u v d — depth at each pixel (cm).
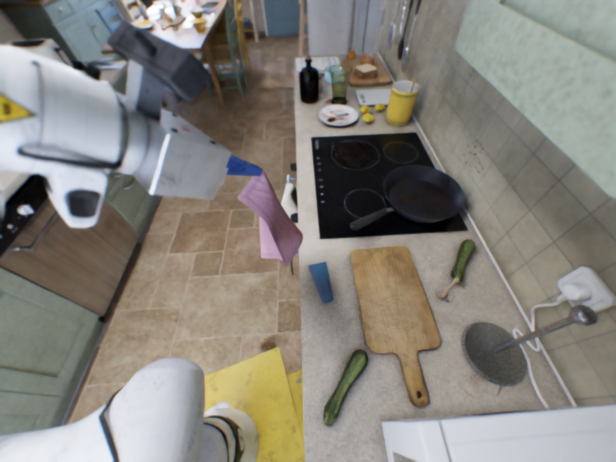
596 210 50.4
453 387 59.2
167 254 188.7
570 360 57.3
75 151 19.5
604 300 49.0
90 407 132.4
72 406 132.7
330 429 54.7
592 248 51.5
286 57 415.0
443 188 96.4
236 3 301.2
